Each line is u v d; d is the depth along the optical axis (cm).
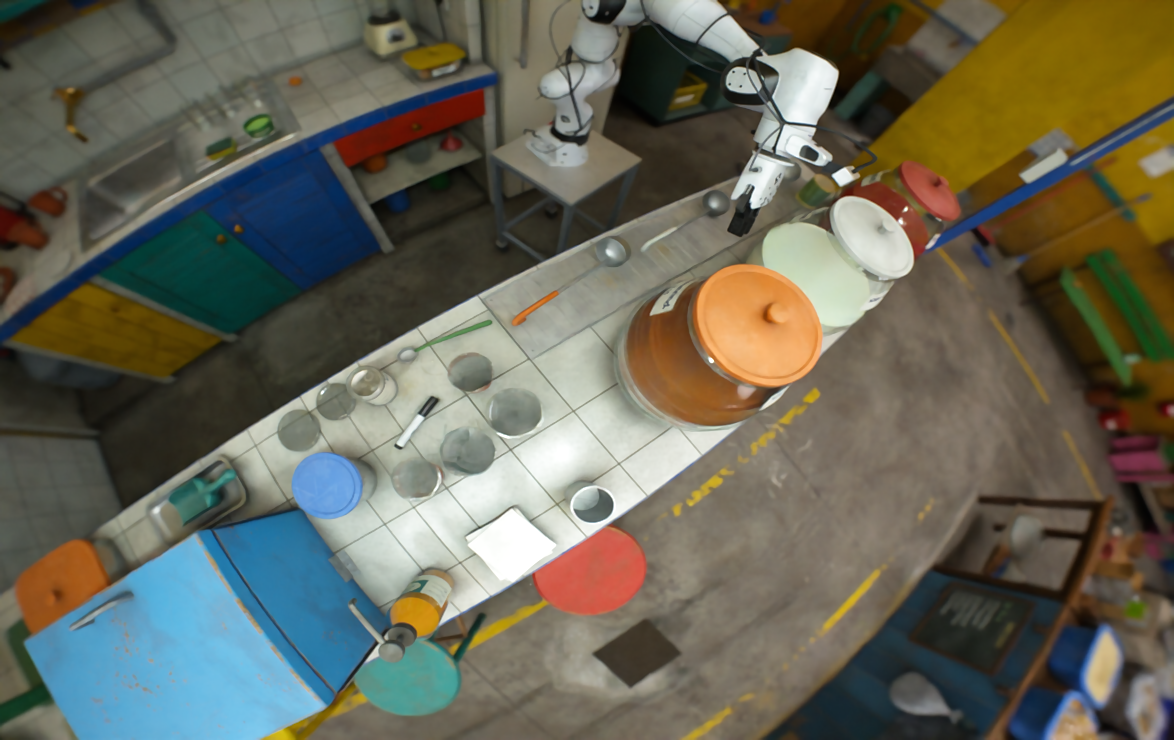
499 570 61.9
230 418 144.0
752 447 173.3
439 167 152.6
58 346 82.2
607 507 63.4
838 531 165.3
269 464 64.2
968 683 92.2
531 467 71.9
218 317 133.2
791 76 42.5
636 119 234.2
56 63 52.8
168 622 30.9
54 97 54.0
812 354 46.3
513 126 144.0
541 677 128.8
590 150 123.8
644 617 143.0
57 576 41.4
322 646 39.7
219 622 32.5
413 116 112.6
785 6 206.9
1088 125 152.0
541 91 87.6
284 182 104.8
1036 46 58.1
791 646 143.8
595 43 72.5
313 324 163.4
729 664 138.6
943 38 191.8
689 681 134.3
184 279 106.1
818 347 46.6
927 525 172.1
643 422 77.5
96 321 88.4
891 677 118.4
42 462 93.4
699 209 96.7
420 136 123.1
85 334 88.1
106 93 68.7
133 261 84.7
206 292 118.5
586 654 134.7
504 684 125.8
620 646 137.1
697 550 155.3
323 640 40.9
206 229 96.8
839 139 268.9
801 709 130.6
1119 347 203.7
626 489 72.9
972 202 263.2
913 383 199.6
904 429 188.7
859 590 156.1
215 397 145.4
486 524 67.4
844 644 145.9
